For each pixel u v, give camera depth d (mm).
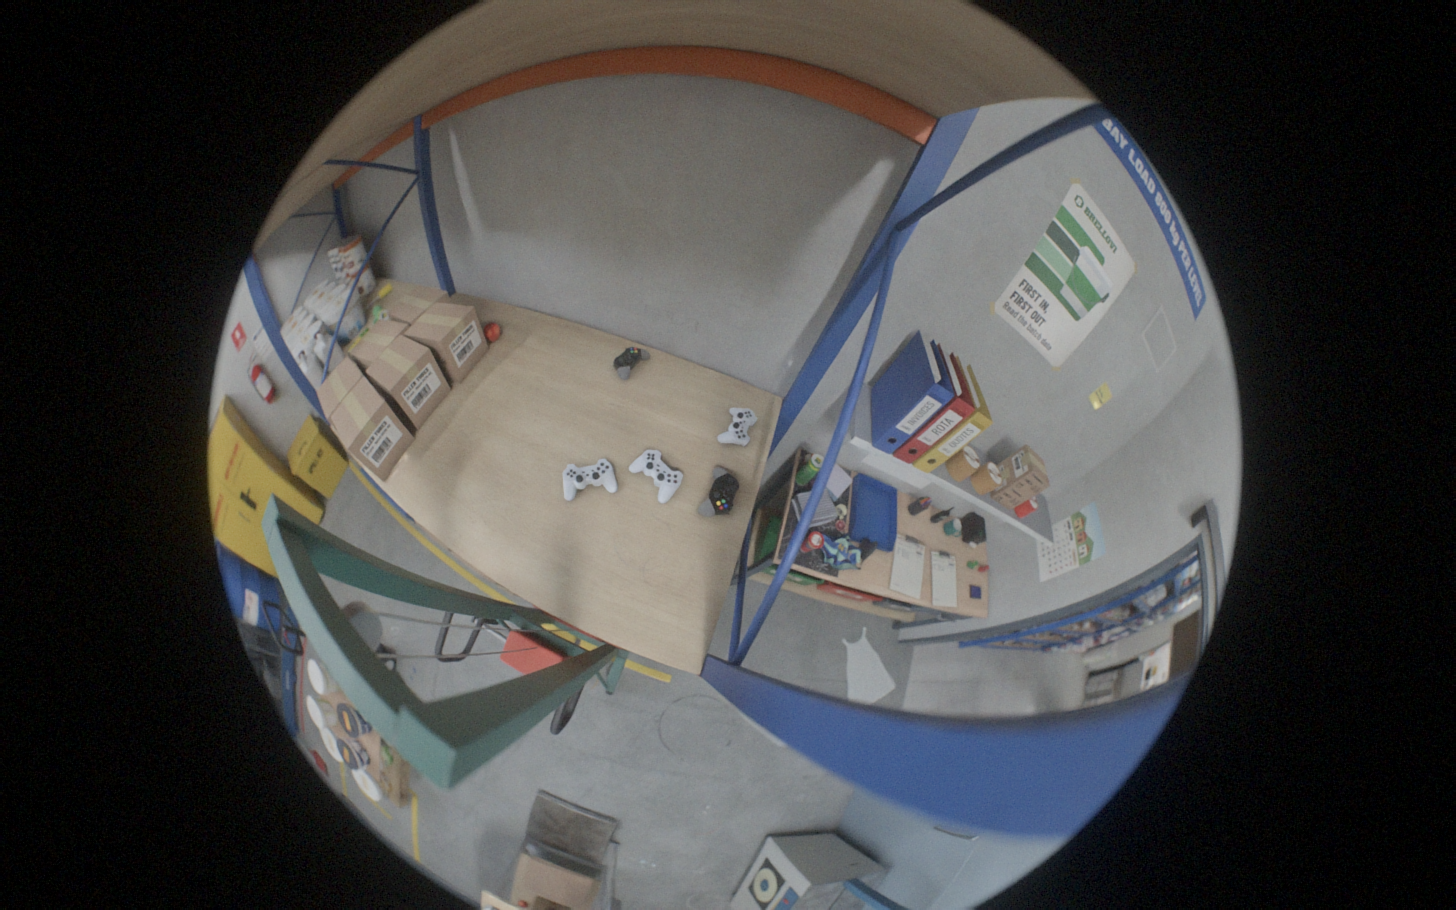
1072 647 1739
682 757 1324
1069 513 990
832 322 834
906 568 1334
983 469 964
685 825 1016
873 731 143
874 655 1899
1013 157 142
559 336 1124
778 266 887
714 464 989
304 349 464
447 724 120
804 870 559
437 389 806
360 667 93
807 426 1442
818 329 1031
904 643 1946
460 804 569
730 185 703
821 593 1873
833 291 897
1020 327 688
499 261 1080
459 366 867
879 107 323
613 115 531
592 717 1346
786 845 849
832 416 1341
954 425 769
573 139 601
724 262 927
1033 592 1057
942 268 689
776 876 590
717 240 867
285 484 647
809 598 2062
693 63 316
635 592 740
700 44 258
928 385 722
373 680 96
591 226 897
